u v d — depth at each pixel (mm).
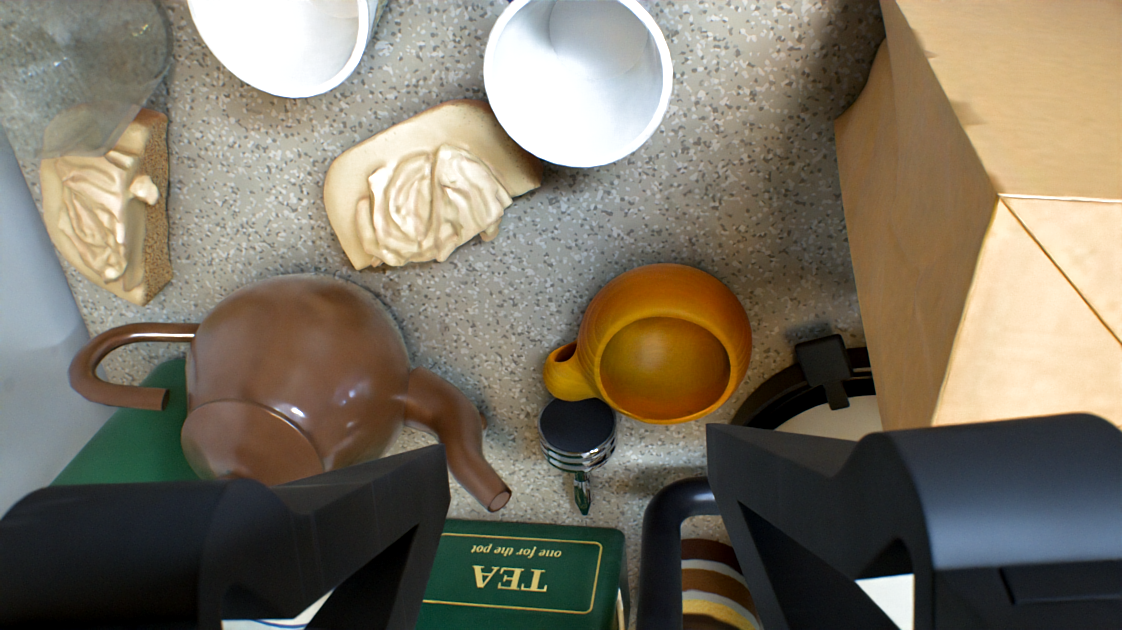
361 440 502
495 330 558
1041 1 311
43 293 595
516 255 524
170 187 536
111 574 72
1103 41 257
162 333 549
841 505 88
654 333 528
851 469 85
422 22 454
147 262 541
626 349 526
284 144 507
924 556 71
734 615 586
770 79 442
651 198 489
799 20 424
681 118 461
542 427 549
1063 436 75
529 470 622
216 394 471
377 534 113
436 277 542
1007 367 190
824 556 95
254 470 470
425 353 578
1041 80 224
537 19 416
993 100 212
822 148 458
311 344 483
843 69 434
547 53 438
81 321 633
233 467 469
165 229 546
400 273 545
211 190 533
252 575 81
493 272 534
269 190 526
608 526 642
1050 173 176
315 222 534
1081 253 173
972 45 251
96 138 489
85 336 638
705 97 453
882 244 268
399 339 531
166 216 543
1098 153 184
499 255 526
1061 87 219
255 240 548
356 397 492
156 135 499
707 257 505
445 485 146
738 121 457
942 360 194
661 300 454
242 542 79
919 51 251
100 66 498
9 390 571
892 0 304
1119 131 194
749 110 453
